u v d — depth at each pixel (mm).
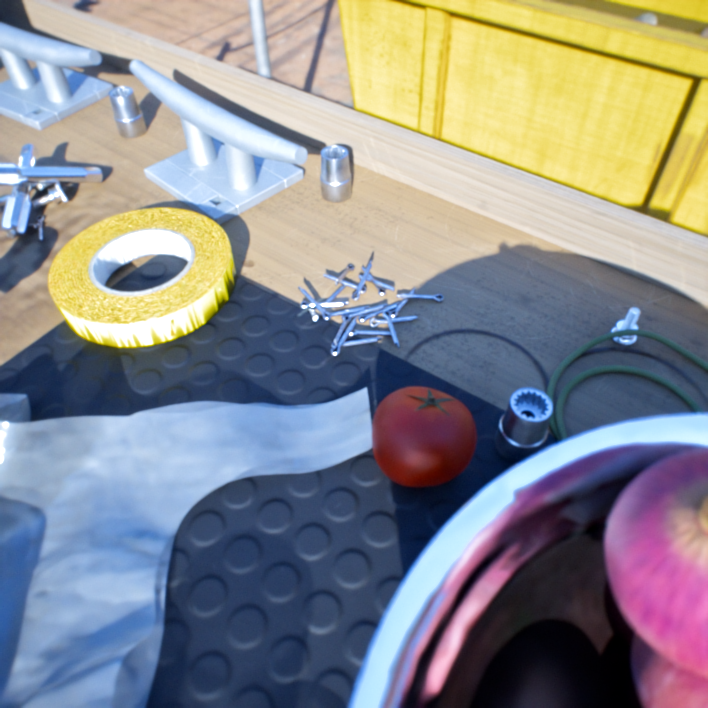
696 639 178
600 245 513
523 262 526
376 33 1485
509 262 526
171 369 441
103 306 448
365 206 581
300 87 2466
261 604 331
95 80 736
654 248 485
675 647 185
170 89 578
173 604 331
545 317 481
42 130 677
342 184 570
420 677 189
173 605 331
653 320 479
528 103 1360
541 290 502
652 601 186
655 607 185
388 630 183
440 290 503
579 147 1352
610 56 1195
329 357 448
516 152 1456
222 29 2861
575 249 530
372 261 527
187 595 334
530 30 1213
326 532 358
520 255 532
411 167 586
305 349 453
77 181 587
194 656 314
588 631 265
